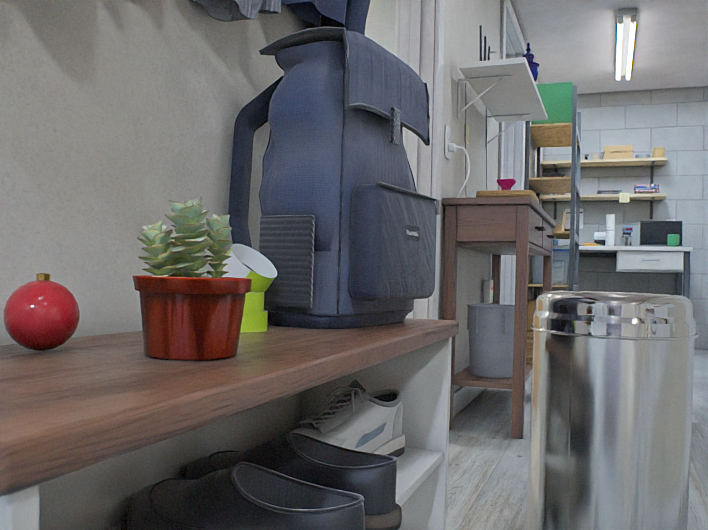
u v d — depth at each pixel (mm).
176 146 867
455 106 2404
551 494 964
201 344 530
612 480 905
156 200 831
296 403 1159
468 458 1879
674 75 4826
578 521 927
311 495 668
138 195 798
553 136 4516
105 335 708
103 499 712
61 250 686
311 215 841
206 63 926
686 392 930
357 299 866
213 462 801
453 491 1586
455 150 2277
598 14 3760
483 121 2935
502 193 2228
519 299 2130
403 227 909
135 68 786
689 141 5097
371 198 849
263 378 479
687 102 5108
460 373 2364
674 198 5132
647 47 4264
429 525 1085
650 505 900
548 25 3962
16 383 408
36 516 297
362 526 611
